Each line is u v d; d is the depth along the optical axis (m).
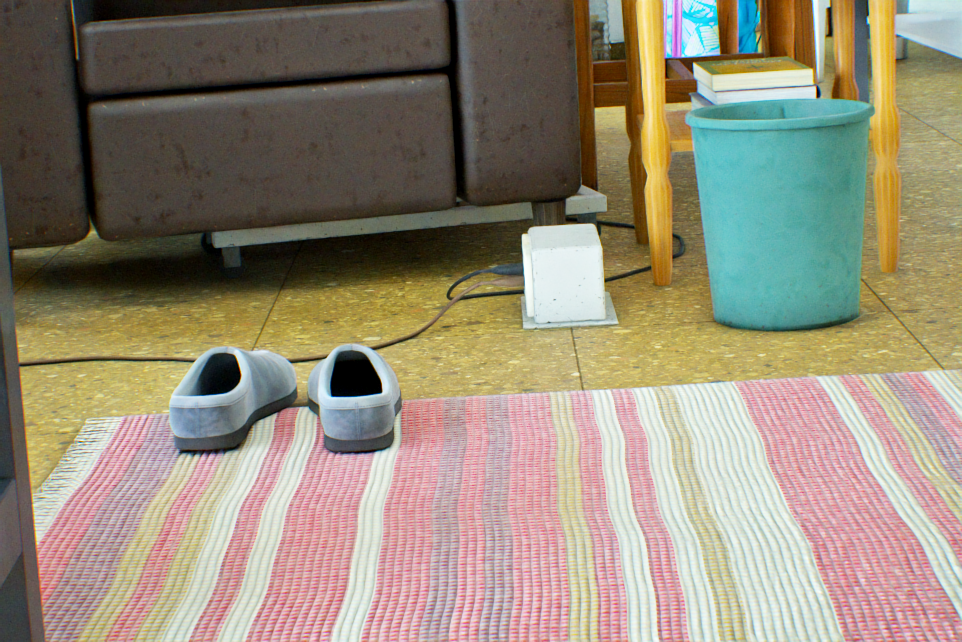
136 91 3.103
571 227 3.051
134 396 2.663
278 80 3.144
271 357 2.532
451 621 1.794
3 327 1.422
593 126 3.992
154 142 3.114
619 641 1.727
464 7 3.185
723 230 2.817
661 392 2.493
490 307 3.067
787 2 3.755
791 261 2.786
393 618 1.810
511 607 1.819
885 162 3.116
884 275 3.127
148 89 3.105
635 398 2.473
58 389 2.724
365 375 2.568
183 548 2.032
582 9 3.956
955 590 1.798
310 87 3.154
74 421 2.557
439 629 1.777
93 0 3.274
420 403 2.508
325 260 3.511
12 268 3.139
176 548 2.033
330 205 3.183
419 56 3.177
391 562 1.955
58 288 3.406
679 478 2.163
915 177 4.002
